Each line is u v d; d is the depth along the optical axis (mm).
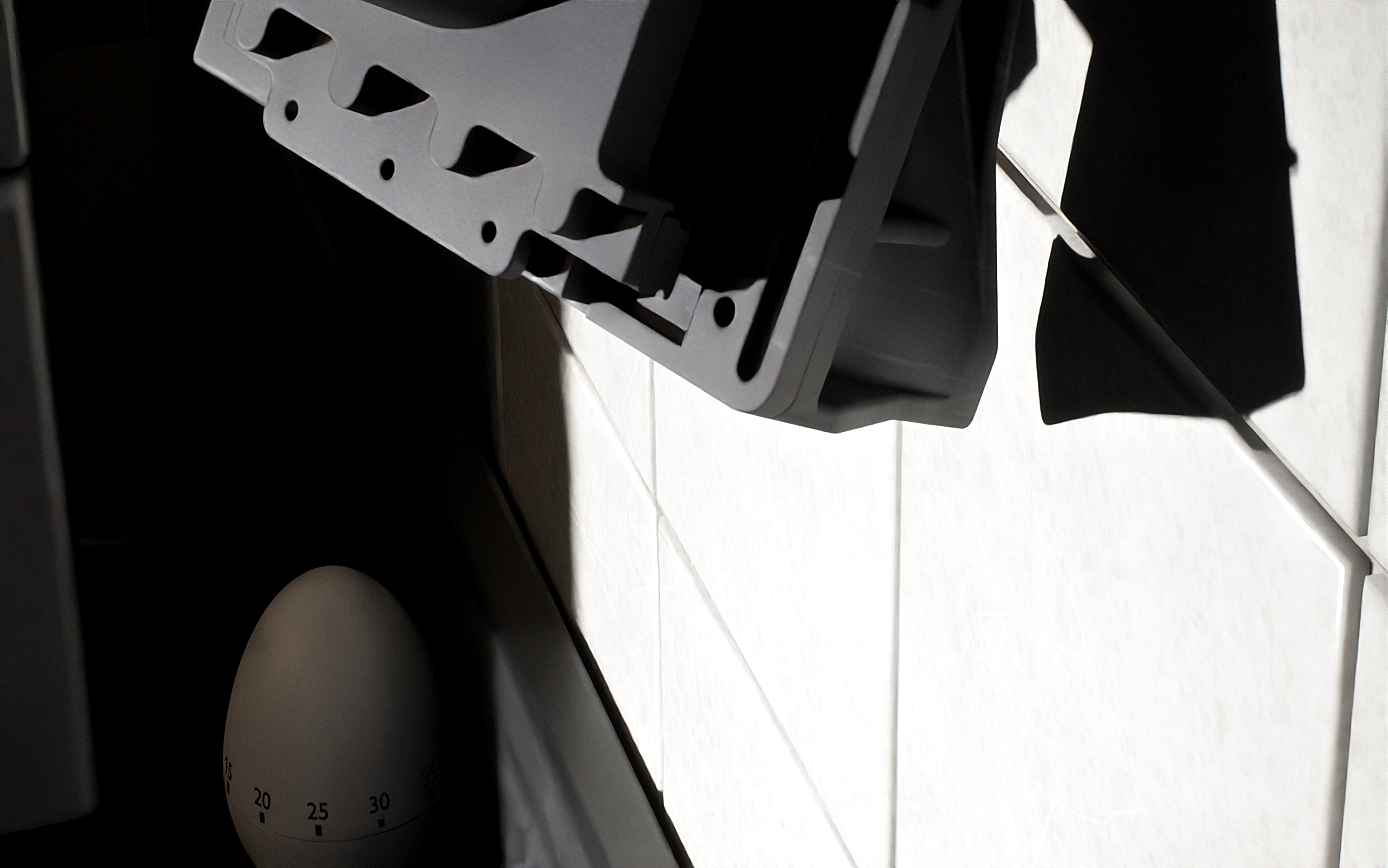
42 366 789
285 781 812
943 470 502
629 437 708
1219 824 414
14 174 770
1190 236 398
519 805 784
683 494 667
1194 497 407
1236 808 408
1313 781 384
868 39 373
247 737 818
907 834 547
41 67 1342
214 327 1136
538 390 799
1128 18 407
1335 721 377
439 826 834
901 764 545
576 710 756
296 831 815
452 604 839
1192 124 393
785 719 613
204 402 1088
